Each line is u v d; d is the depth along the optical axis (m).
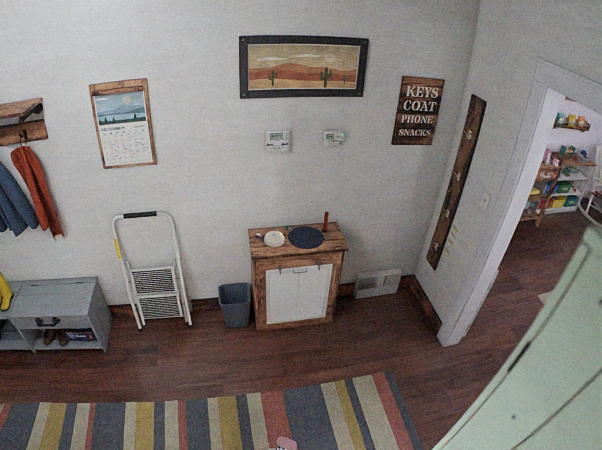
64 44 1.558
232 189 2.313
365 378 2.476
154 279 2.473
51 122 1.779
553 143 4.130
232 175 2.255
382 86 2.102
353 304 3.048
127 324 2.706
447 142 2.430
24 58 1.532
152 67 1.765
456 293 2.533
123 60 1.701
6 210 1.865
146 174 2.121
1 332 2.368
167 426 2.074
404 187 2.585
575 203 4.511
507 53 1.741
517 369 0.508
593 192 4.272
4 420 1.890
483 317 2.957
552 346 0.435
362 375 2.499
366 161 2.394
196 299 2.806
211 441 2.030
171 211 2.310
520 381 0.498
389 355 2.644
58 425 1.933
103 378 2.289
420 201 2.694
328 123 2.181
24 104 1.588
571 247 3.834
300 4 1.733
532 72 1.566
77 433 1.917
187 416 2.152
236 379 2.421
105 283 2.536
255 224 2.509
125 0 1.519
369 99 2.138
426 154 2.455
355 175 2.441
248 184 2.316
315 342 2.720
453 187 2.458
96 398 2.152
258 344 2.675
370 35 1.901
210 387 2.350
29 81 1.609
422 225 2.845
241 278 2.776
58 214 2.124
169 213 2.315
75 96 1.738
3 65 1.519
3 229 1.969
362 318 2.929
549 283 3.314
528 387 0.478
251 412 2.223
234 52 1.821
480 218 2.213
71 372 2.278
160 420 2.101
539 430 0.443
